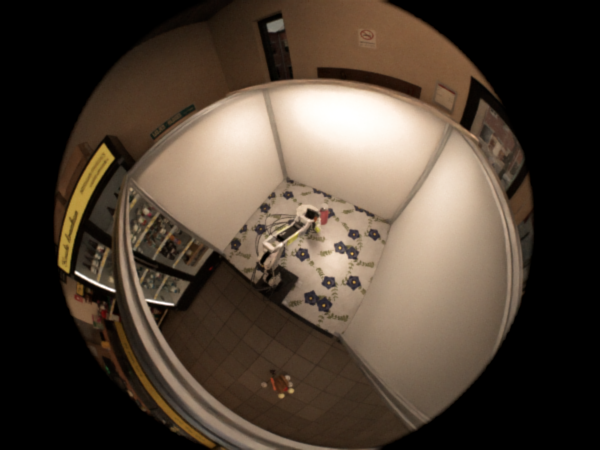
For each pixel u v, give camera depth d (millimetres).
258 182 1170
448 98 282
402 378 127
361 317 653
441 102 351
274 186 1394
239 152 859
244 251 1122
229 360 1151
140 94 409
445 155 363
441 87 262
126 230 136
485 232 115
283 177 1454
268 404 774
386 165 731
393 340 279
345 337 656
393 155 649
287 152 1158
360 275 910
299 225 748
